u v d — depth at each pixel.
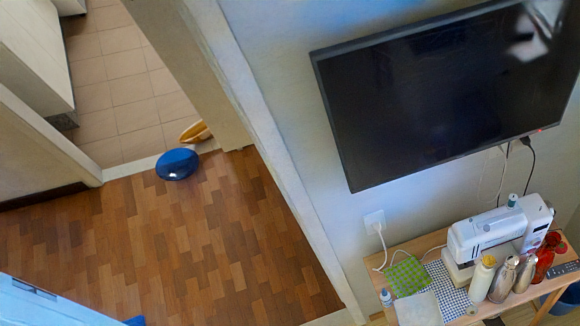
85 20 3.351
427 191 1.454
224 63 0.793
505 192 1.676
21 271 2.466
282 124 0.976
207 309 2.359
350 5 0.803
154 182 2.723
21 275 2.456
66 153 2.461
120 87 3.068
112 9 3.407
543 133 1.422
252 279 2.433
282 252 2.503
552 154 1.563
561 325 2.302
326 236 1.430
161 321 2.333
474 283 1.444
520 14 0.864
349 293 1.896
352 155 1.030
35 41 2.721
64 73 2.886
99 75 3.115
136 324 2.303
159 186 2.710
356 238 1.539
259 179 2.726
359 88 0.866
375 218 1.459
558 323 2.307
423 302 1.547
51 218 2.614
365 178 1.127
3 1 2.590
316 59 0.773
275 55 0.829
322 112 0.991
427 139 1.088
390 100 0.926
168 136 2.881
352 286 1.874
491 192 1.633
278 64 0.847
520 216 1.372
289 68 0.863
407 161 1.134
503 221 1.365
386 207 1.441
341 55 0.785
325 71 0.801
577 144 1.571
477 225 1.352
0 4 2.547
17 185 2.528
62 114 2.807
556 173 1.704
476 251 1.391
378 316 2.292
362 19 0.835
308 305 2.363
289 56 0.842
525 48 0.948
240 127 2.685
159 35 2.077
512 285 1.415
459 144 1.158
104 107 2.989
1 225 2.593
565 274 1.596
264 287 2.411
